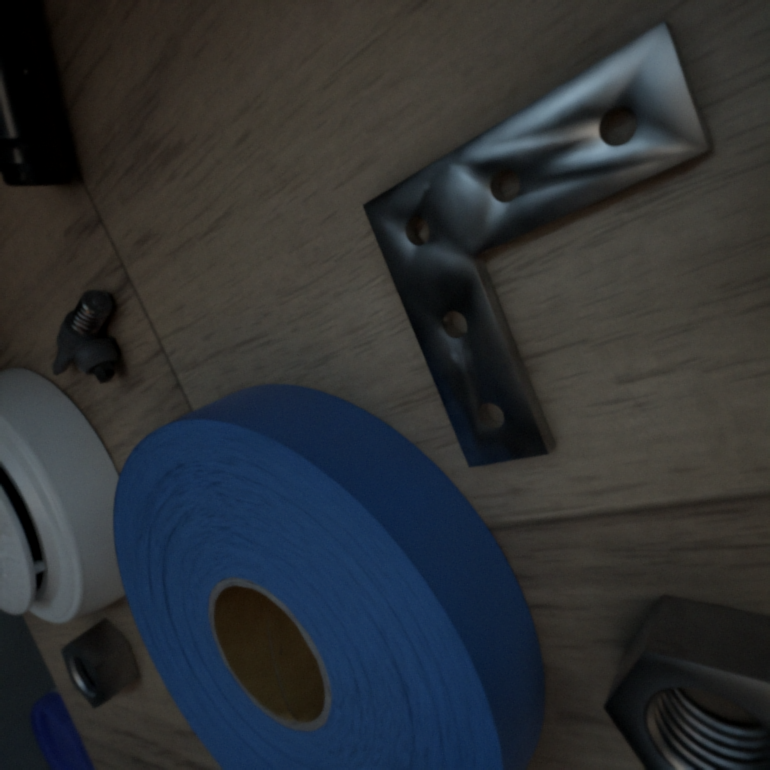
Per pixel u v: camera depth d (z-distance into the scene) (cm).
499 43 10.2
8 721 185.6
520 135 10.0
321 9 12.0
